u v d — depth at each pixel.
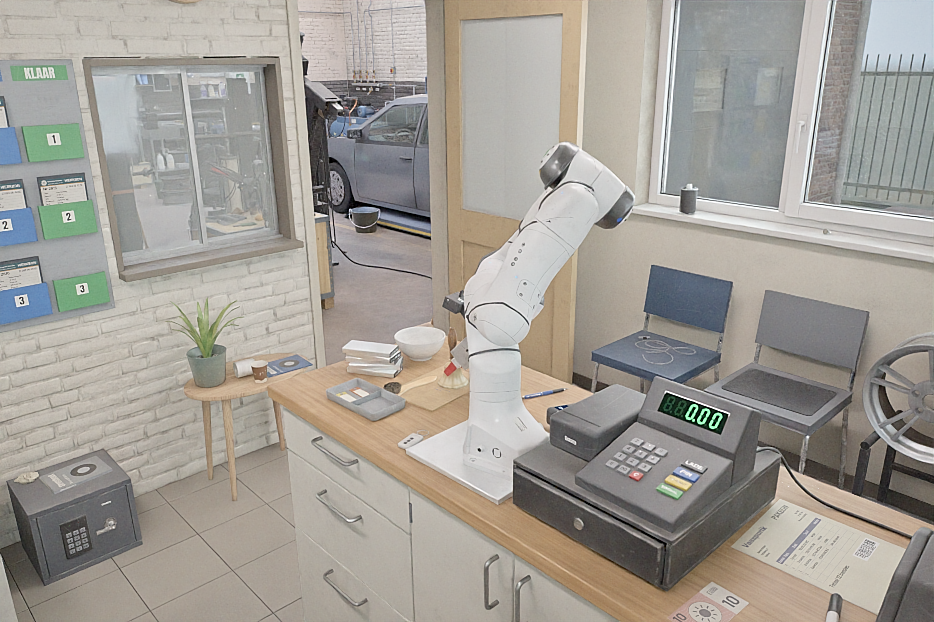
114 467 2.821
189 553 2.793
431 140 4.042
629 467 1.303
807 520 1.379
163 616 2.476
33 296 2.670
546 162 1.508
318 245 5.340
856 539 1.323
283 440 3.503
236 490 3.117
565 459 1.398
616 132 3.622
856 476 2.702
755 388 2.997
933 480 2.831
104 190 2.783
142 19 2.737
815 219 3.109
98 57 2.664
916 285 2.788
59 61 2.570
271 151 3.327
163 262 3.018
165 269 2.943
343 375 2.038
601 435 1.358
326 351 4.721
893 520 1.378
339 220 8.593
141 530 2.933
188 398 3.224
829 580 1.220
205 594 2.576
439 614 1.649
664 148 3.619
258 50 3.070
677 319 3.486
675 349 3.416
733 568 1.253
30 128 2.540
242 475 3.316
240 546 2.830
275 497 3.145
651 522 1.203
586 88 3.693
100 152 2.741
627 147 3.595
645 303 3.609
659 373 3.158
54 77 2.571
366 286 6.071
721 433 1.303
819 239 2.986
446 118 3.846
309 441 1.935
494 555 1.433
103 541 2.734
